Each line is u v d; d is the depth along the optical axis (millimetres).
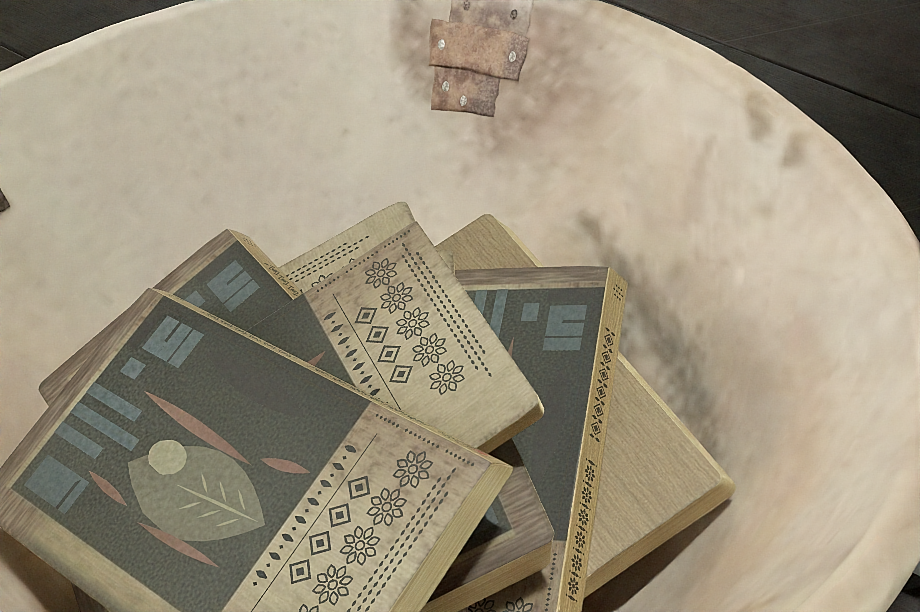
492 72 630
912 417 438
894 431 441
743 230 563
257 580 411
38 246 577
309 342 480
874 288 496
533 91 627
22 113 567
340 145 647
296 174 646
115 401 476
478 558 441
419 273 480
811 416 497
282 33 623
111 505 449
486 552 442
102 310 603
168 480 446
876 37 1018
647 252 603
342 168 651
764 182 557
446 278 474
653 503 496
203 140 623
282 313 493
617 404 524
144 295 502
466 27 627
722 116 574
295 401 446
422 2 628
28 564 507
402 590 389
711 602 462
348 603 394
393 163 652
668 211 594
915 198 871
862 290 502
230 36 615
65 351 585
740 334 555
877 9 1049
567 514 476
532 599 462
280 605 402
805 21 1032
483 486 406
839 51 1001
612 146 611
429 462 412
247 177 638
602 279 530
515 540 440
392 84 640
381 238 538
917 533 400
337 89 638
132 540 437
